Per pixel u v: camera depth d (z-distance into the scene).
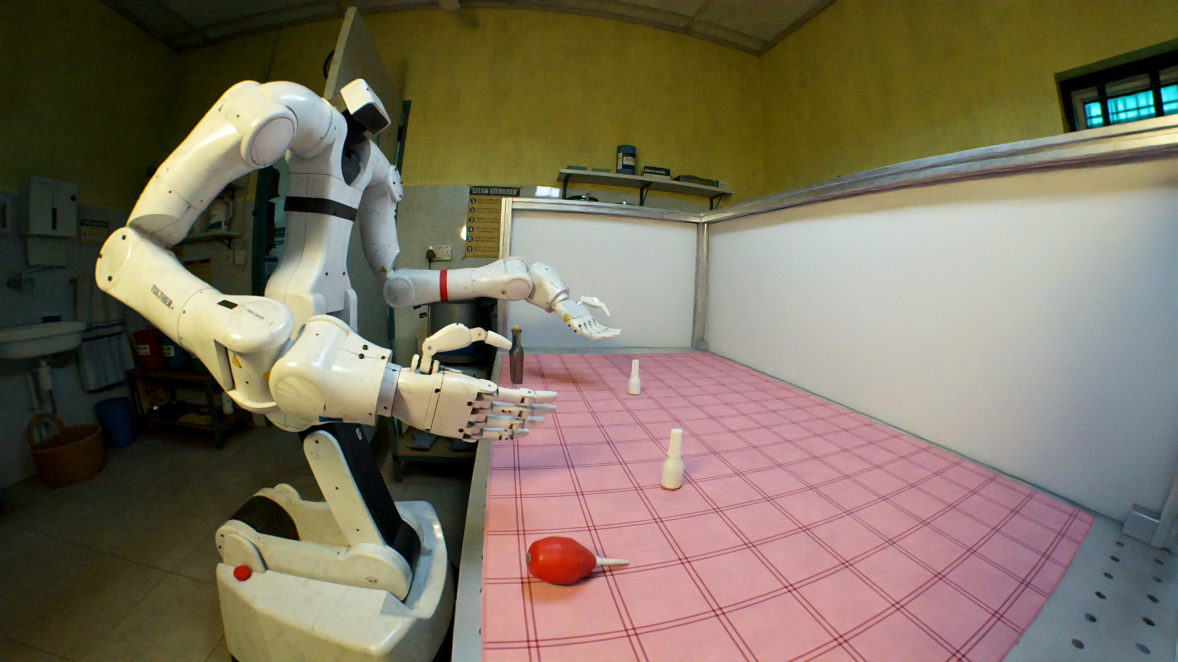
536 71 2.052
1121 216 0.232
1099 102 0.529
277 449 1.656
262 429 1.846
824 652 0.209
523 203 1.398
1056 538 0.238
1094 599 0.141
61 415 0.759
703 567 0.339
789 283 1.092
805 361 1.020
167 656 0.371
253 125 0.300
